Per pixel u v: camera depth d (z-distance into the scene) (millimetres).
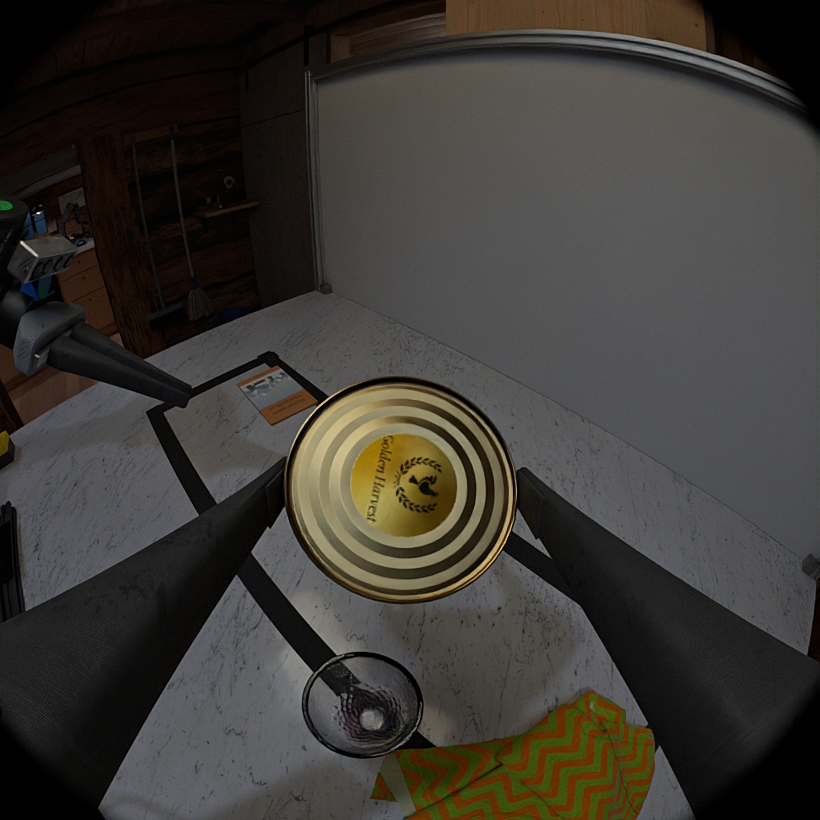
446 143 648
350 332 977
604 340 618
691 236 414
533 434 685
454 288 828
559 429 696
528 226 625
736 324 414
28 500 497
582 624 403
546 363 738
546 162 531
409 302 956
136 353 2203
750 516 483
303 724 312
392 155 758
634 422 635
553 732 267
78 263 2402
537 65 428
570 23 374
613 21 319
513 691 344
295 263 2124
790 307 326
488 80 506
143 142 1529
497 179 618
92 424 683
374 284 1024
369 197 878
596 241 543
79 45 631
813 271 270
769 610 342
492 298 765
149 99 1375
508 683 353
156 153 1633
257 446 653
